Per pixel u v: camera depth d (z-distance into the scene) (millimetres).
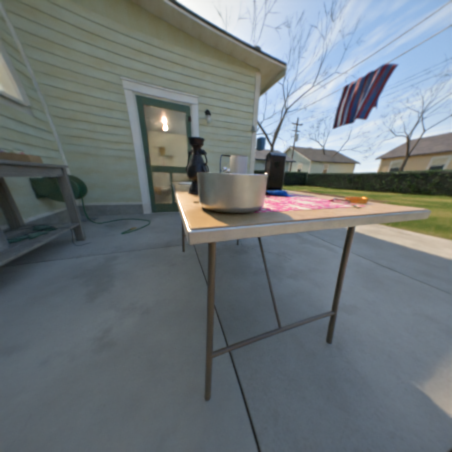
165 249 1816
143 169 3064
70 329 913
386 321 1024
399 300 1203
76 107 2580
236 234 323
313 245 2057
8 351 836
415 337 947
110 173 2925
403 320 1043
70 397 668
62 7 2353
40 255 1643
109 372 728
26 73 2323
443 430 650
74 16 2393
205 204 409
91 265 1483
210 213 404
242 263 1582
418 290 1326
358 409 654
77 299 1107
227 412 617
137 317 973
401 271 1569
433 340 945
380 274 1500
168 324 931
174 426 589
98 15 2450
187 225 319
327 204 589
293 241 2161
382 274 1502
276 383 697
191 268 1471
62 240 1975
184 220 356
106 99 2657
